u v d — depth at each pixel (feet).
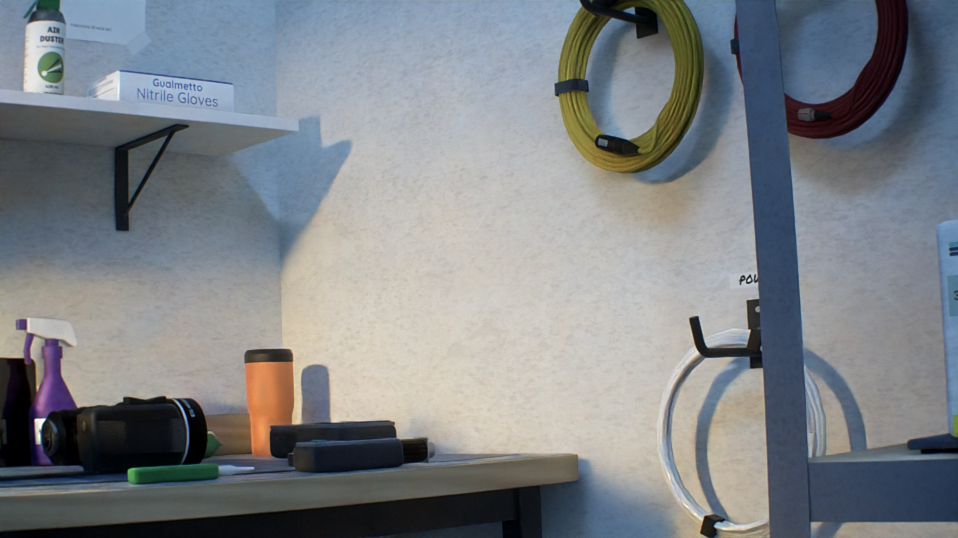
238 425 7.532
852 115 4.859
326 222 7.591
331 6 7.635
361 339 7.320
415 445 5.578
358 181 7.383
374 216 7.268
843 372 5.081
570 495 6.137
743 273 5.454
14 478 4.847
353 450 5.324
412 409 6.985
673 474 5.416
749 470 5.398
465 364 6.693
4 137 6.757
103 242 7.152
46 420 5.458
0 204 6.753
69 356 6.946
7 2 6.862
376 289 7.236
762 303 3.351
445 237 6.833
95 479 4.952
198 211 7.580
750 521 5.381
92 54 7.201
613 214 5.998
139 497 4.556
